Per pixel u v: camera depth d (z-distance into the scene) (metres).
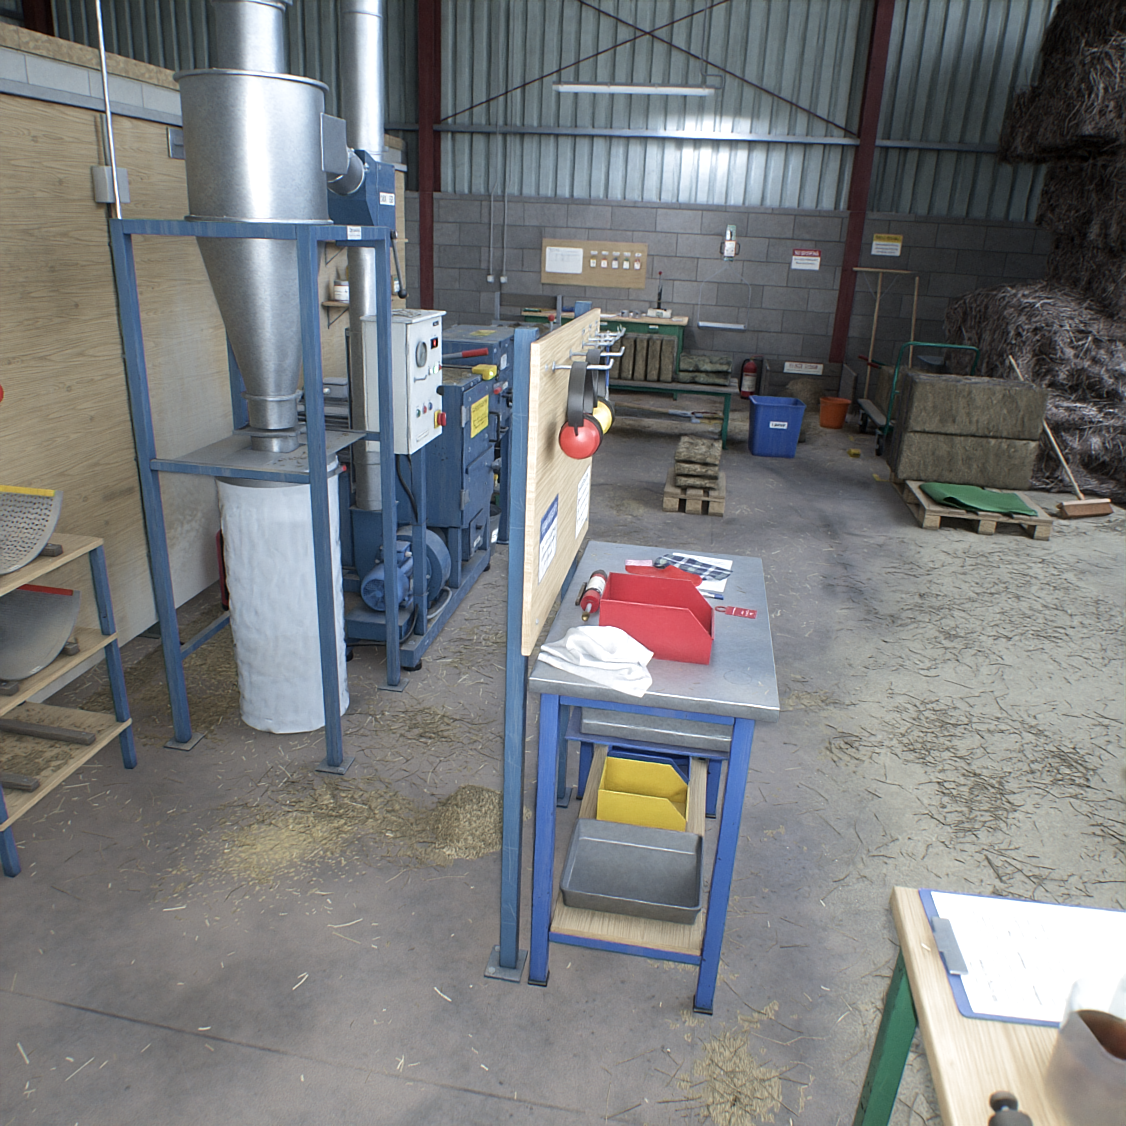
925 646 3.928
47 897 2.242
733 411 9.067
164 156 3.307
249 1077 1.796
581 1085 1.820
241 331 2.574
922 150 9.076
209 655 3.542
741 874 2.464
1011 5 8.454
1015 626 4.181
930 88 8.864
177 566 3.699
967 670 3.720
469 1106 1.763
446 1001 2.009
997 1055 0.977
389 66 9.654
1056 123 6.627
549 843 1.912
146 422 2.545
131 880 2.321
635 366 7.374
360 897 2.311
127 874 2.341
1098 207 6.791
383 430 3.013
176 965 2.062
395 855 2.474
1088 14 6.832
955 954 1.107
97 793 2.664
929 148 8.976
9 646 2.481
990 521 5.483
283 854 2.453
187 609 3.943
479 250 9.901
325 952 2.127
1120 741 3.216
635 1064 1.874
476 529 4.188
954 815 2.756
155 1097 1.739
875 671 3.680
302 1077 1.802
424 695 3.327
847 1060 1.900
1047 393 5.808
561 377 1.778
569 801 2.750
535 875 1.949
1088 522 5.882
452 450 3.811
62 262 2.843
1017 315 6.621
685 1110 1.770
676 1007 2.021
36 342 2.770
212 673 3.400
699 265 9.553
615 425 8.126
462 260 9.972
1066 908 1.202
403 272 6.022
